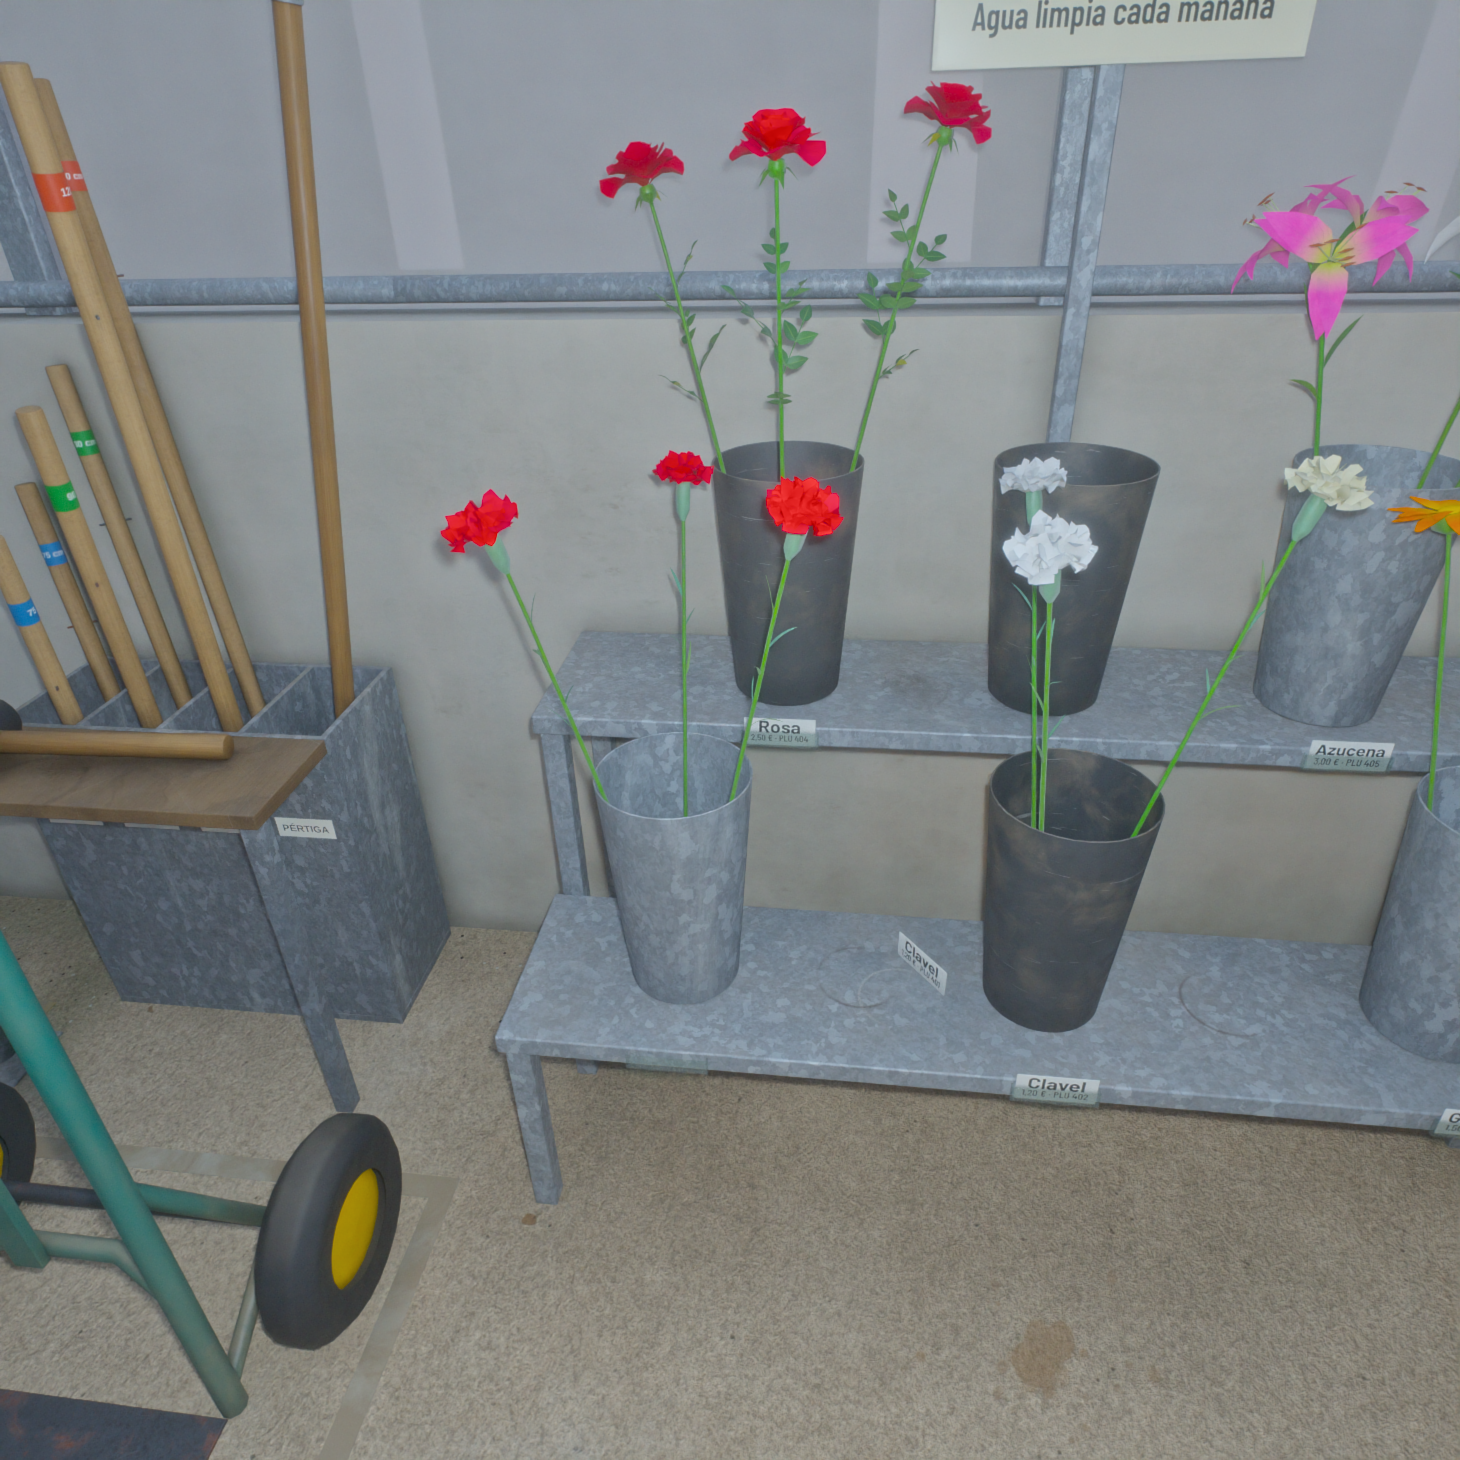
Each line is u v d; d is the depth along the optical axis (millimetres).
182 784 1146
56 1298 1135
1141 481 964
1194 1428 992
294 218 1005
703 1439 995
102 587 1147
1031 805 1042
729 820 974
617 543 1277
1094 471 1093
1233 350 1074
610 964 1156
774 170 798
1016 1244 1162
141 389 1226
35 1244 956
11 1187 1121
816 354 1130
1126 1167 1245
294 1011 1497
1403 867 970
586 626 1344
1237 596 1212
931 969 1106
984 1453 978
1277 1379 1029
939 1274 1133
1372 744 1027
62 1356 1080
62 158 1116
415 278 1206
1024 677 1093
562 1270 1149
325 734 1237
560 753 1171
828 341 1121
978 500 1191
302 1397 1038
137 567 1348
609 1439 997
